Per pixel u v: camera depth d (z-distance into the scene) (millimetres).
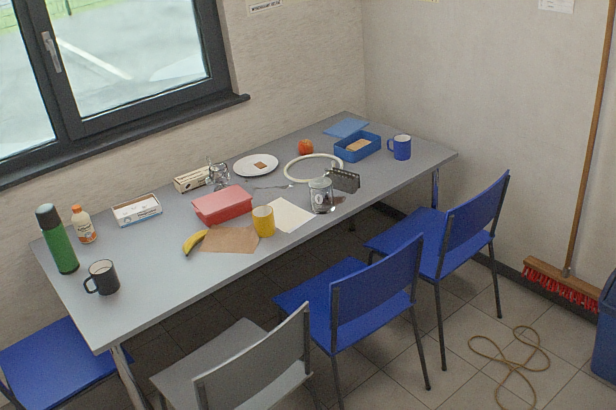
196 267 1896
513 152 2456
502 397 2184
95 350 1600
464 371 2315
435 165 2362
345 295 1725
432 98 2709
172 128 2407
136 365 2514
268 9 2493
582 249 2370
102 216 2249
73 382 1860
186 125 2445
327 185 2055
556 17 2036
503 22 2228
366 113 3160
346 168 2408
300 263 3048
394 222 3306
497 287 2476
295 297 2143
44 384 1864
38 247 2094
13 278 2188
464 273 2851
